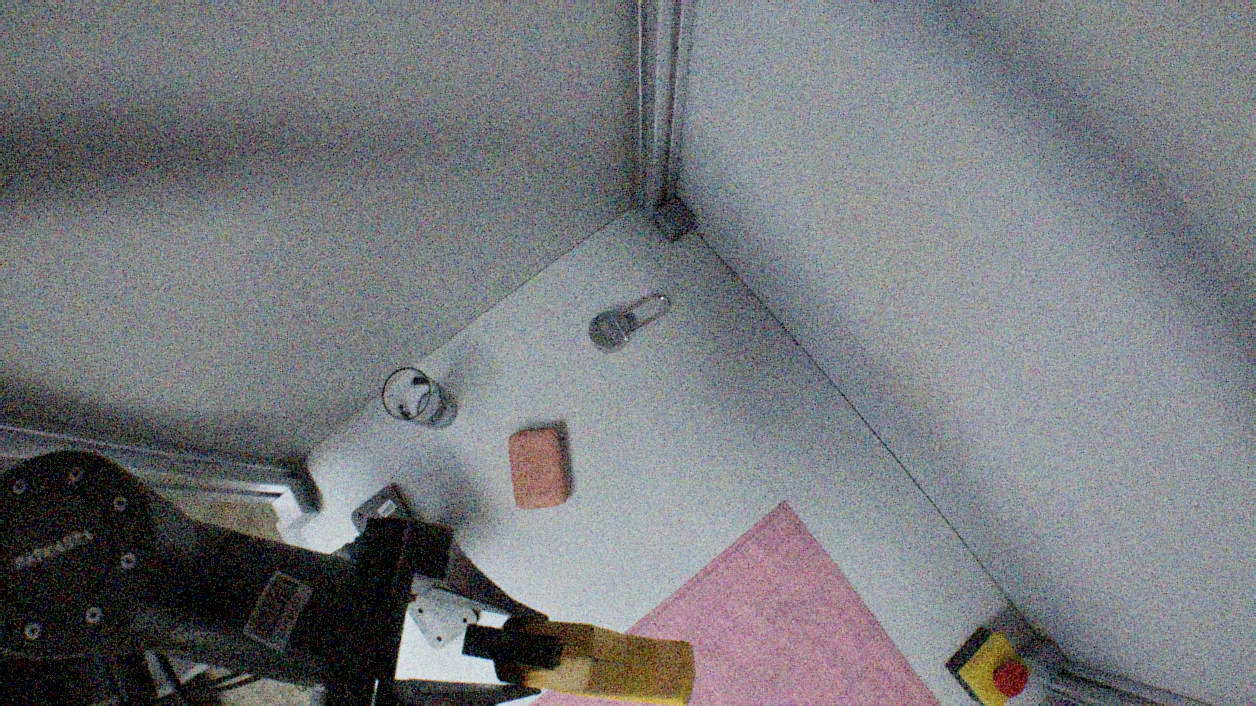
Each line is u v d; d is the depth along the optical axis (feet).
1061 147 0.754
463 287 1.976
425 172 1.363
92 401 1.052
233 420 1.560
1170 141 0.586
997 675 1.611
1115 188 0.709
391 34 0.958
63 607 0.313
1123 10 0.535
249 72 0.808
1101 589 1.319
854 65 1.030
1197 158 0.564
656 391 2.154
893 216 1.247
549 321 2.236
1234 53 0.448
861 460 2.072
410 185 1.363
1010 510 1.551
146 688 0.918
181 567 0.429
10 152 0.578
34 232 0.692
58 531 0.334
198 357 1.246
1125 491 1.049
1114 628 1.351
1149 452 0.929
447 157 1.375
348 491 2.044
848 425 2.111
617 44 1.438
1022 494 1.445
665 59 1.431
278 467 1.933
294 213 1.149
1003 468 1.462
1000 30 0.713
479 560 1.976
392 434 2.109
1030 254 0.952
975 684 1.658
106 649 0.342
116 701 0.483
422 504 2.033
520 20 1.149
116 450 1.170
